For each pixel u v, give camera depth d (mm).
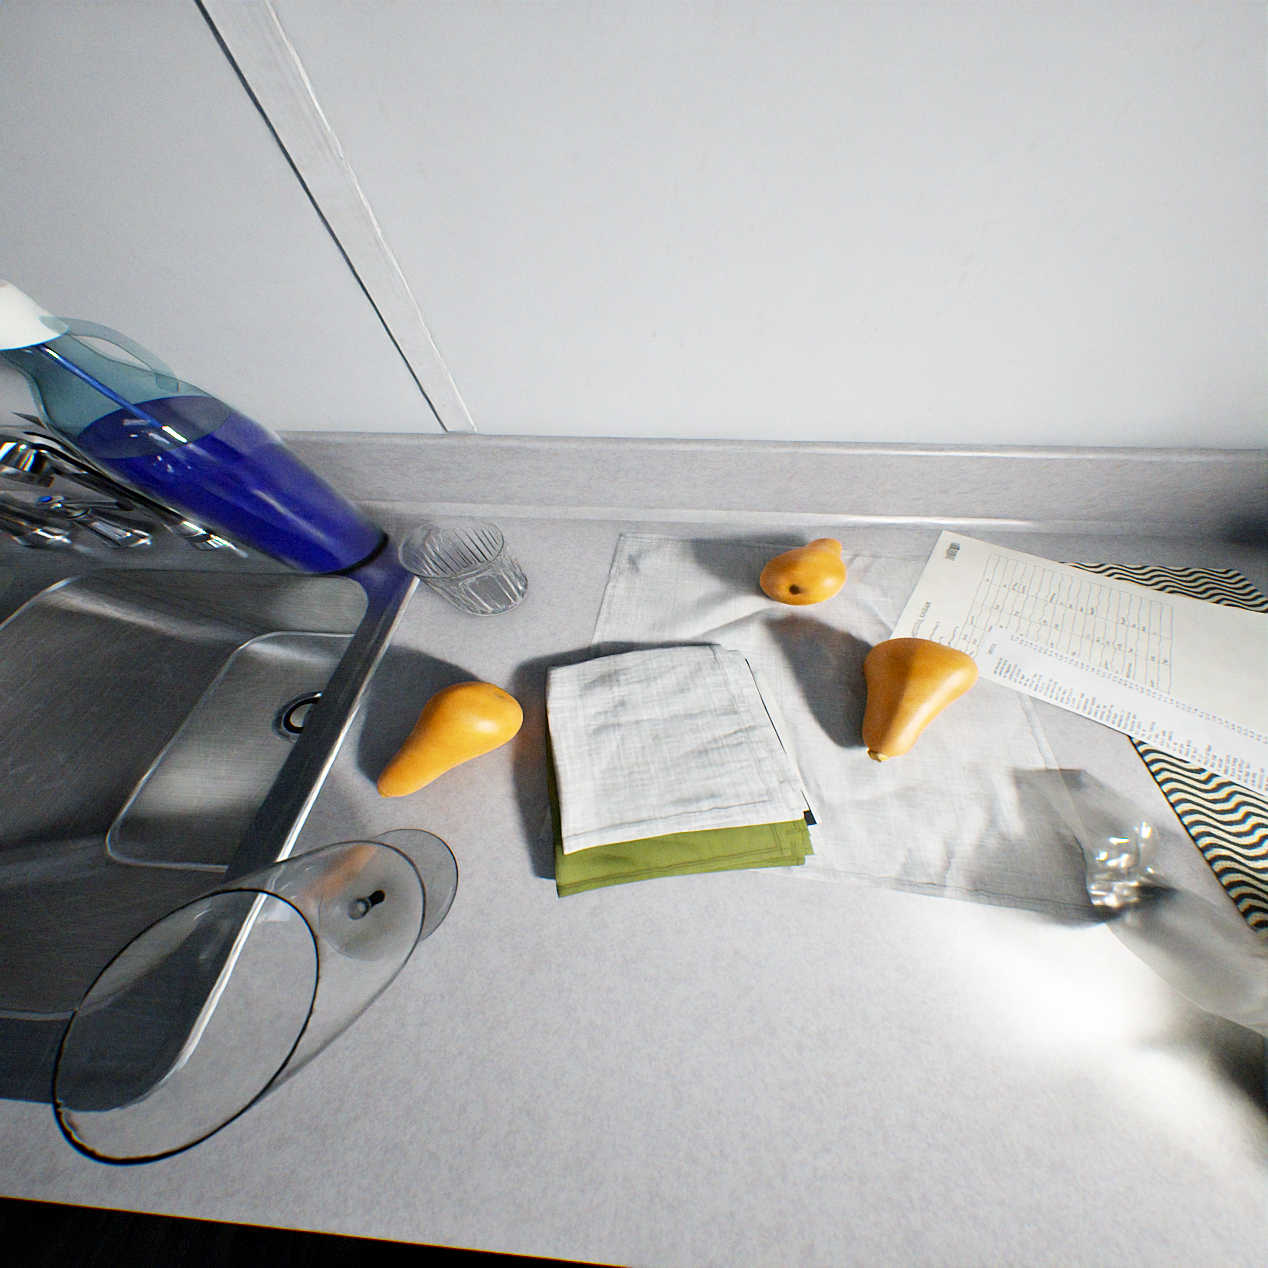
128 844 398
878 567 358
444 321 241
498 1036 194
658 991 202
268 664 511
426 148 170
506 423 316
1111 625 319
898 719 243
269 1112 181
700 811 233
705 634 321
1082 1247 158
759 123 159
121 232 206
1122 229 184
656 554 371
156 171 182
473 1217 164
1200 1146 172
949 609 330
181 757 446
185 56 150
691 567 362
